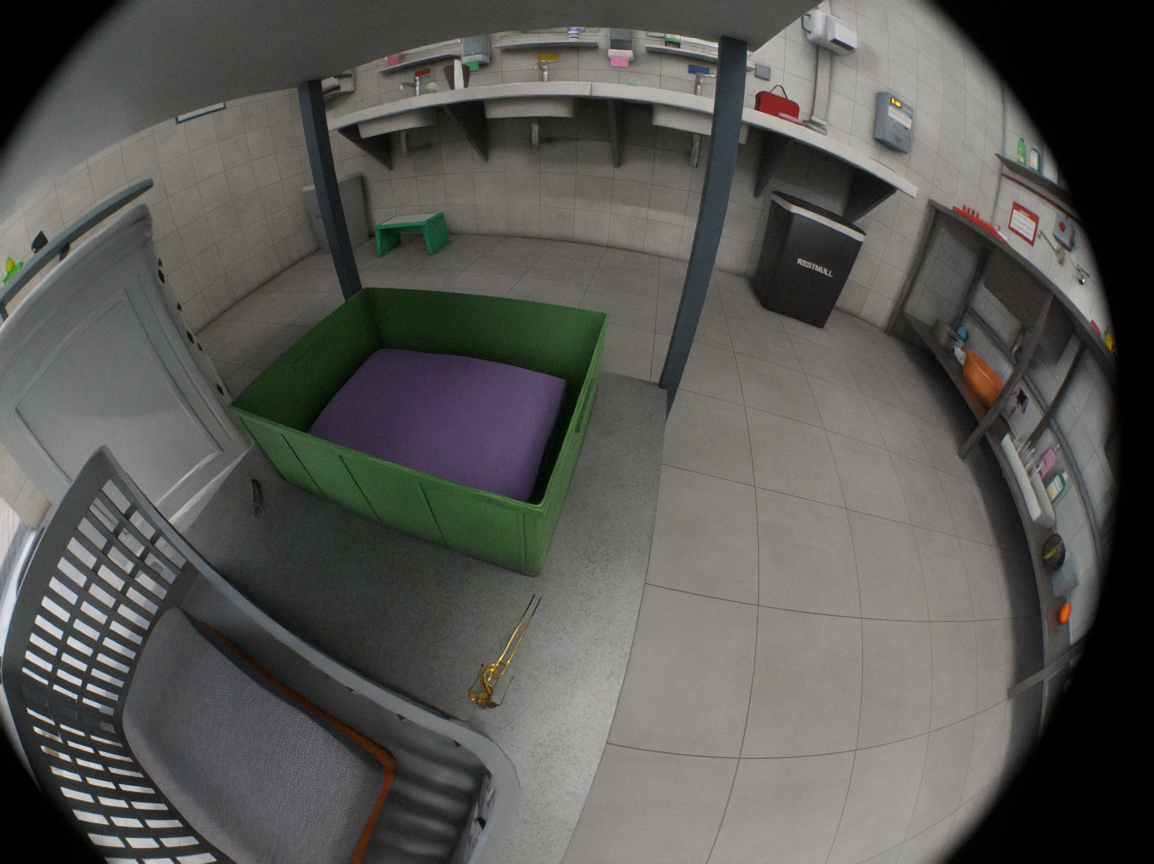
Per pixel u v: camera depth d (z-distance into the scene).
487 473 0.453
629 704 0.480
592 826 0.337
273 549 0.441
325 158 0.508
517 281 1.499
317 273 1.782
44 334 0.184
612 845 0.307
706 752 0.402
